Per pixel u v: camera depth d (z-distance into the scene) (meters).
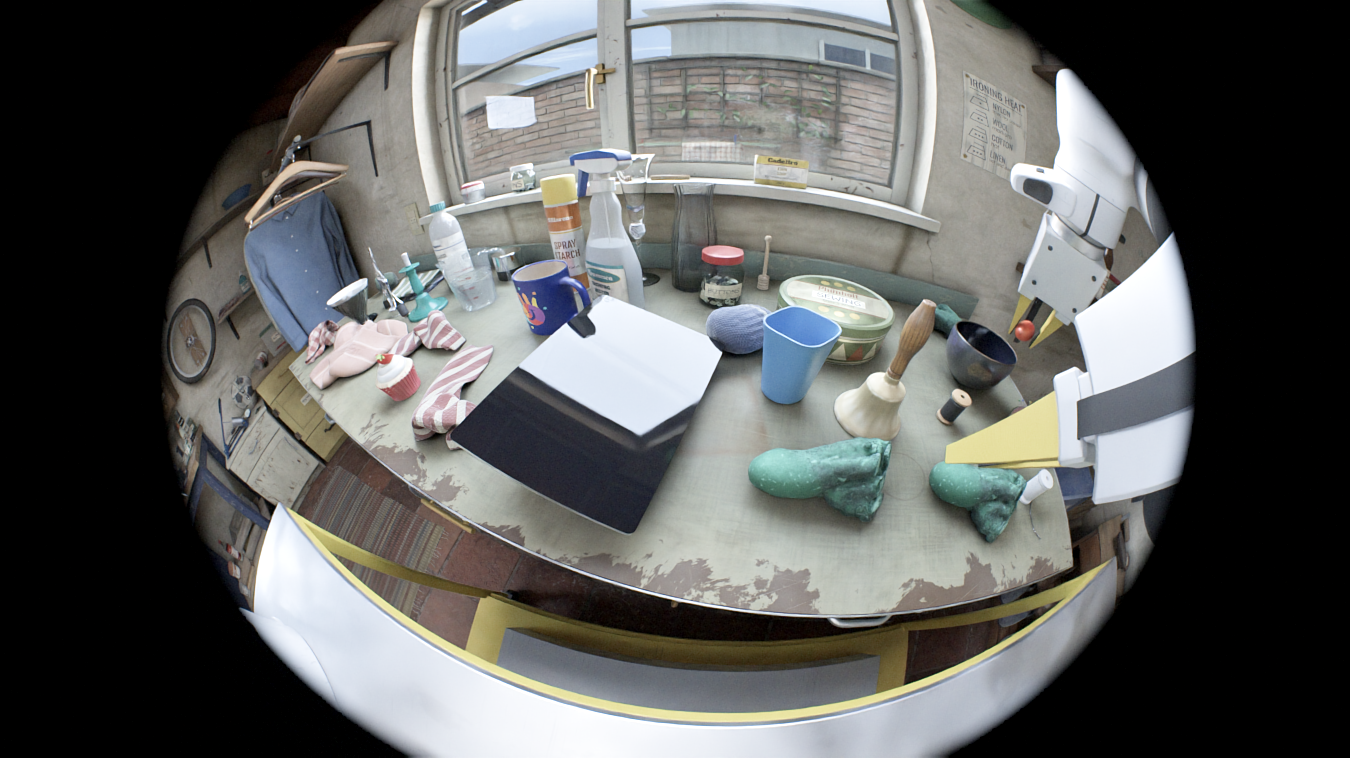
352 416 0.300
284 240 0.430
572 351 0.292
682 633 0.690
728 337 0.358
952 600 0.130
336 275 0.758
